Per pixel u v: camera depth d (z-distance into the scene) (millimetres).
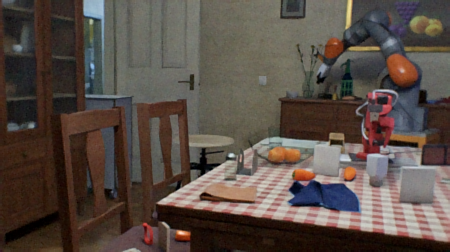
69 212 1390
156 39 4009
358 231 962
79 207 3253
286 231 1016
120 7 4087
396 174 1521
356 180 1418
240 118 4044
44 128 2798
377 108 1330
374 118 1383
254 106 3987
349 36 3016
